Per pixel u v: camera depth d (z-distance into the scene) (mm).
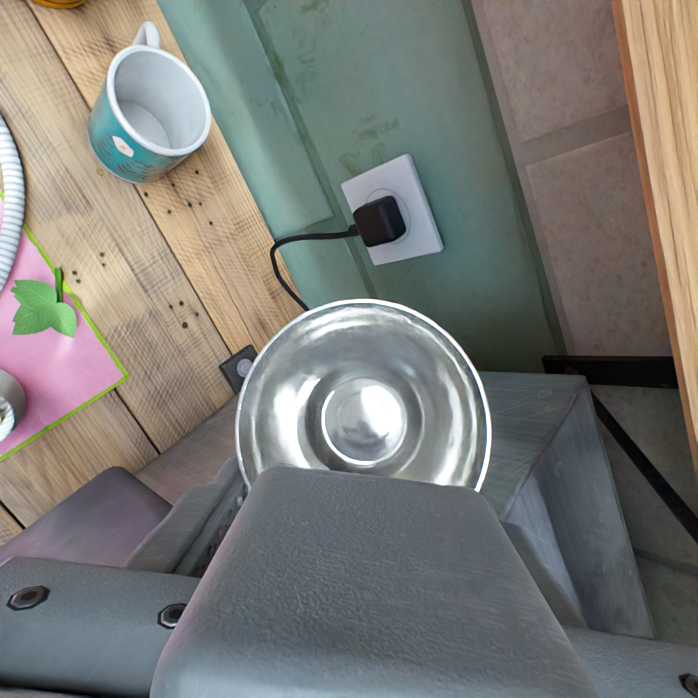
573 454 251
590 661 62
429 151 366
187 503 116
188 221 474
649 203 92
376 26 340
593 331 355
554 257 343
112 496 275
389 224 379
